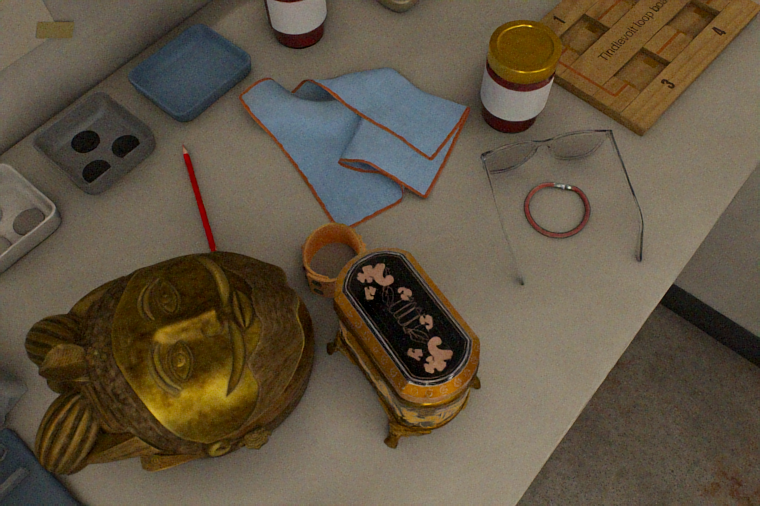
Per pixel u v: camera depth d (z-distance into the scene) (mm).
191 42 816
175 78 792
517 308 650
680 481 1430
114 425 492
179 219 703
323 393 612
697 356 1561
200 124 764
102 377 496
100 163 731
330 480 576
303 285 665
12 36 680
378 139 729
